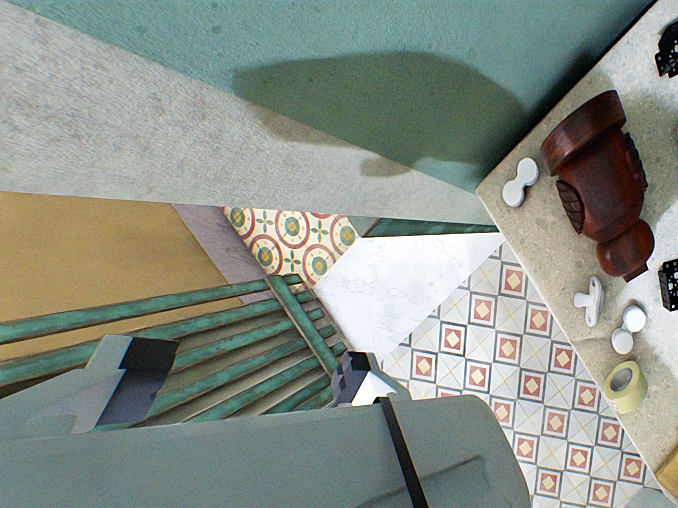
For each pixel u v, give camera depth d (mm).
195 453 63
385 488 84
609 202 233
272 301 951
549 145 228
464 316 1127
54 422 58
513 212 315
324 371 1011
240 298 1013
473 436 129
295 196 162
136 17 74
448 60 165
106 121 86
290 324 966
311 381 955
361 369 130
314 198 174
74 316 584
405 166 219
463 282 1111
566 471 1185
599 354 329
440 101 188
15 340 515
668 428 336
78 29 69
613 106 214
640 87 293
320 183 168
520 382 1148
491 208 315
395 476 89
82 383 66
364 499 78
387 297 1133
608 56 291
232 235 1105
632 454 1162
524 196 312
